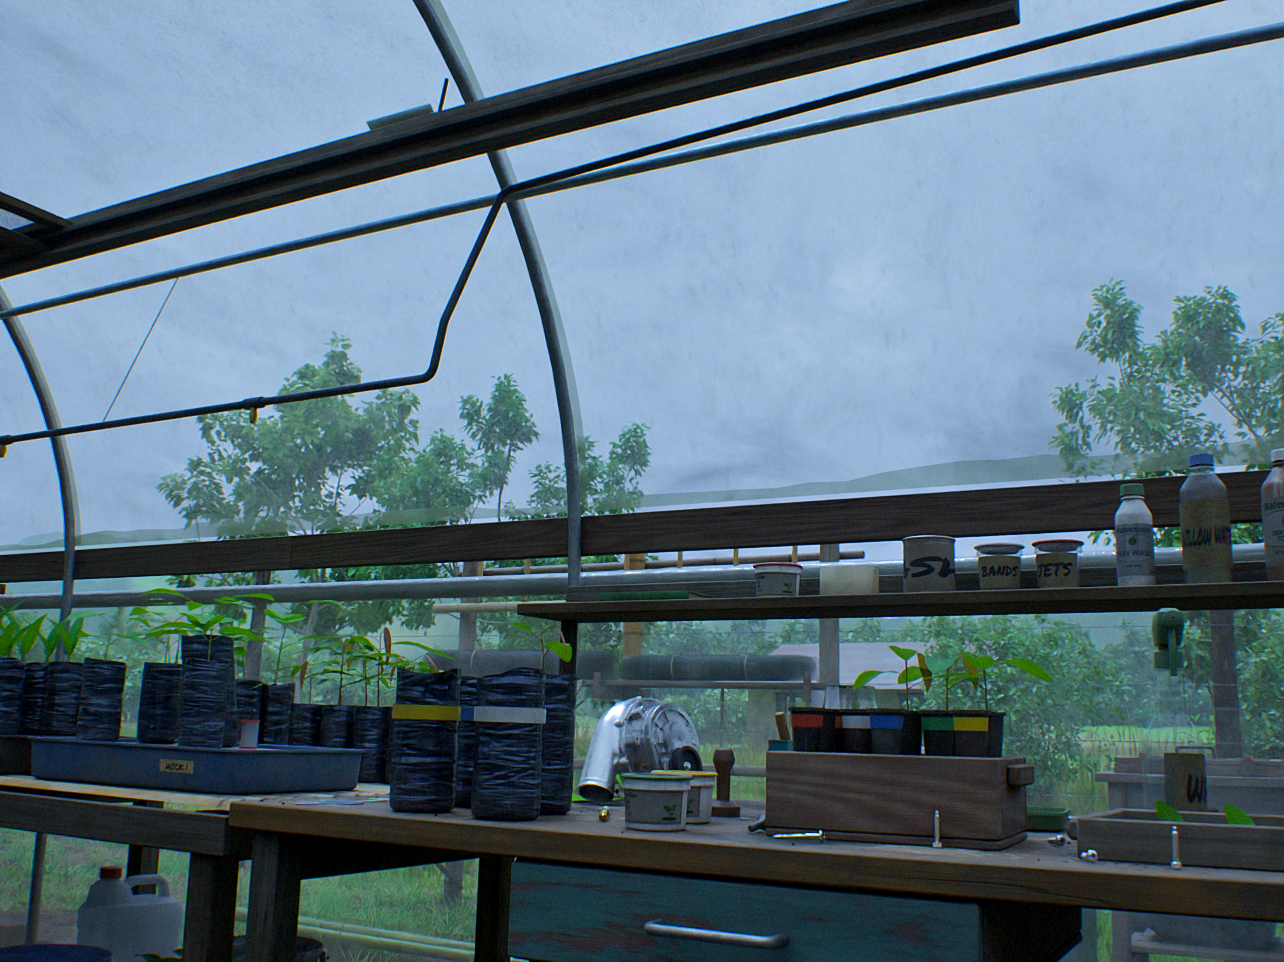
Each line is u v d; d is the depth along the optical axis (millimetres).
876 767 1307
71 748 1880
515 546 2513
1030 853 1218
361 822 1489
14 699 2115
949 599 1797
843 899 1186
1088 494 1973
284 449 25312
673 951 1263
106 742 1837
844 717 1404
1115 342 18395
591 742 1853
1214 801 4016
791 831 1336
